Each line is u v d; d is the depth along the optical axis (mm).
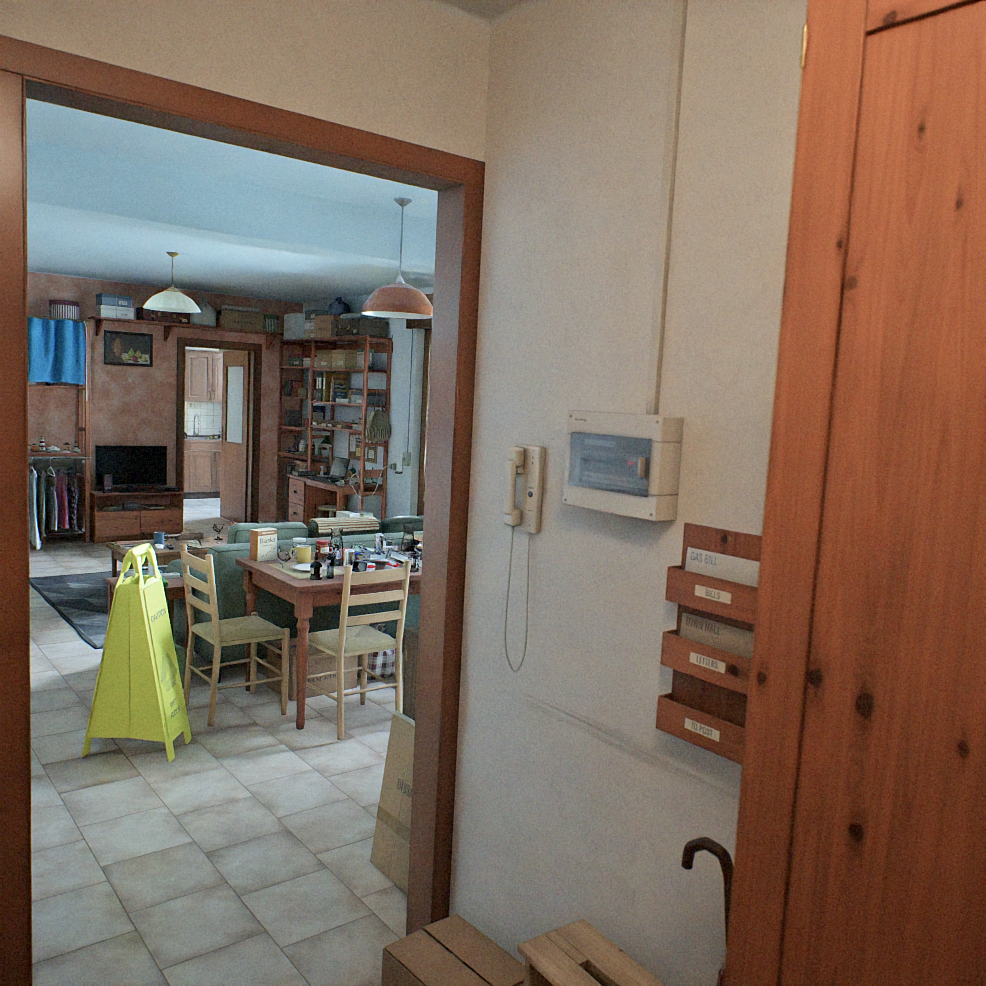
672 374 1919
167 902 2853
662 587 1958
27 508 1813
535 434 2288
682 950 1940
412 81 2262
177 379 9648
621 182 2024
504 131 2356
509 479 2272
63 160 3912
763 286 1730
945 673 892
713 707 1844
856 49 943
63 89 1772
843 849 986
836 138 964
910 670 920
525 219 2297
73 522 8448
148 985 2457
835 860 995
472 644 2533
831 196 970
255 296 10081
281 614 5096
